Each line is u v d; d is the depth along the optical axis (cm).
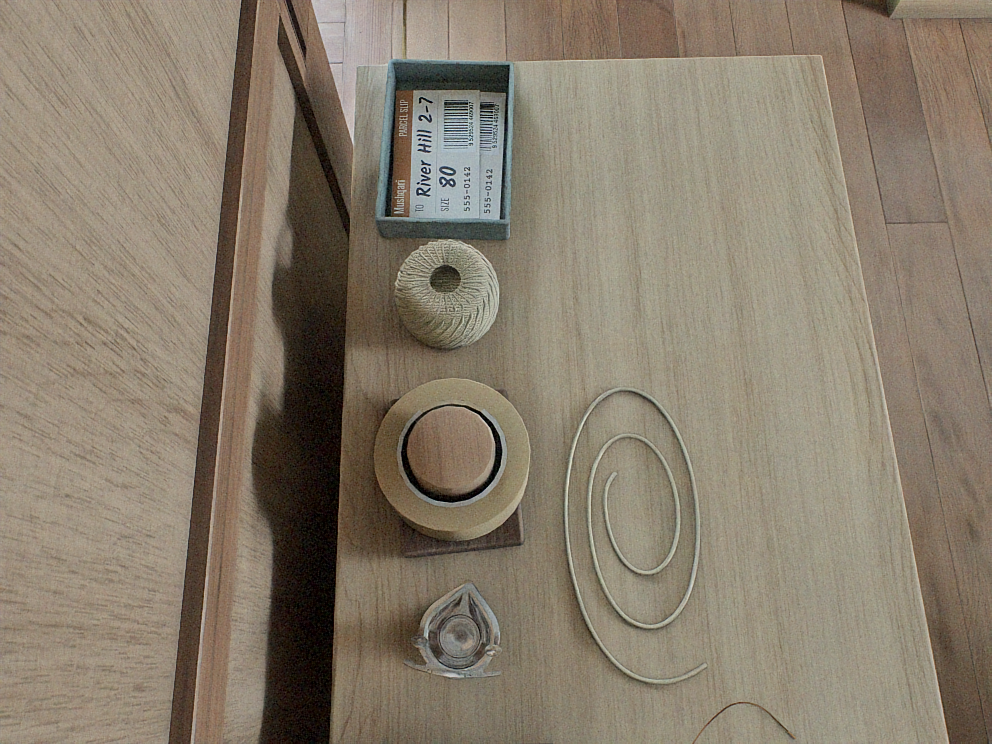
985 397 148.8
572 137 73.4
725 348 66.8
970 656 134.4
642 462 63.7
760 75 75.4
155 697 41.7
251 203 55.9
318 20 177.2
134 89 40.9
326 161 83.9
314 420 78.4
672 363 66.4
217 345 50.4
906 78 171.4
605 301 68.2
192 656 44.5
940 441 146.2
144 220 41.7
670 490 63.0
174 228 45.6
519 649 59.3
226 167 54.5
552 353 66.7
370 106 74.6
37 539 31.3
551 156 72.8
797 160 72.5
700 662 59.0
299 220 74.1
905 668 58.8
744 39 174.9
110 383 37.6
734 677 58.6
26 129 31.2
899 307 154.6
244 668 55.3
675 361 66.4
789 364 66.3
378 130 73.7
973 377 150.0
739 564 61.2
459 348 66.9
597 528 62.1
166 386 44.0
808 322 67.5
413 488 56.3
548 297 68.3
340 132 89.4
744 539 61.8
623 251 69.7
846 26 176.0
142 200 41.5
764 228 70.3
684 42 174.8
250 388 58.1
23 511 30.5
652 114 74.1
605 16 177.1
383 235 69.8
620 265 69.2
